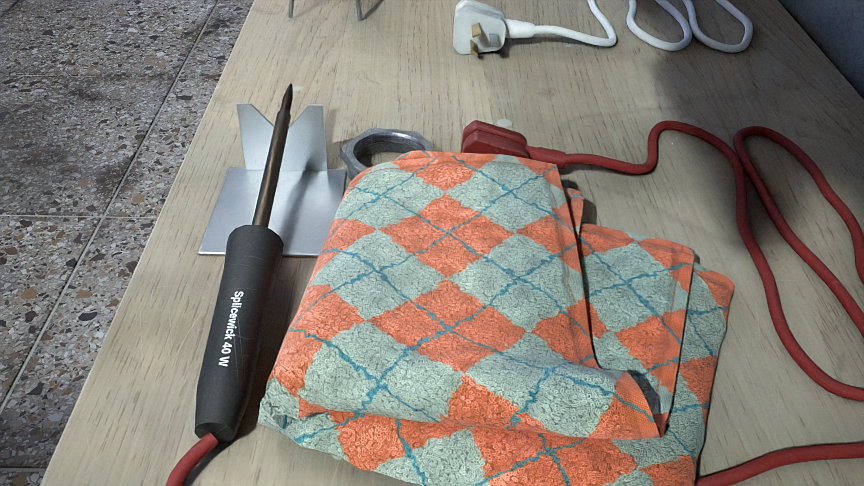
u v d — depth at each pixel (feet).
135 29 3.770
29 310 2.285
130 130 3.061
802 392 1.145
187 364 1.163
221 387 1.043
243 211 1.443
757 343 1.220
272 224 1.415
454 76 1.885
